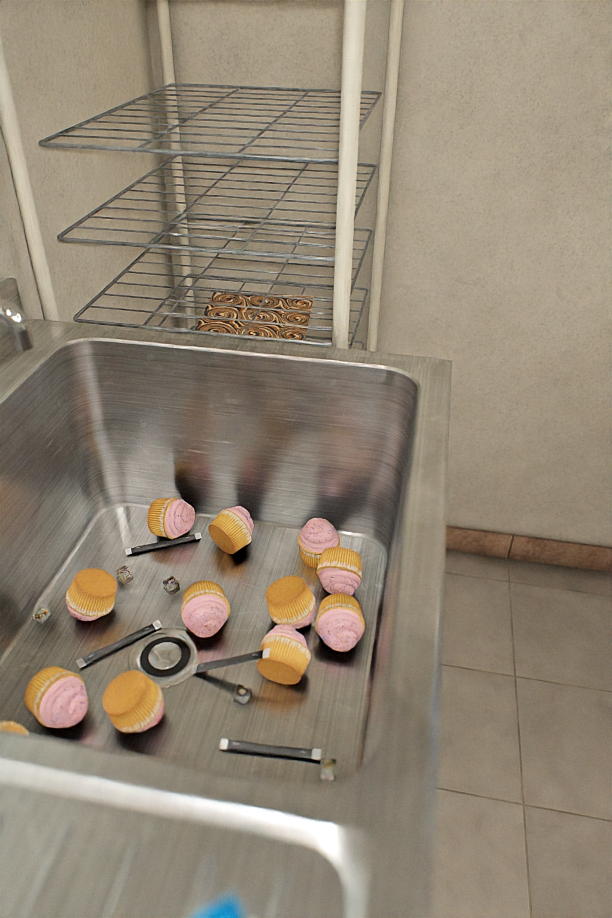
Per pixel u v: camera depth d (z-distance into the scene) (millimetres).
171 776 450
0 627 860
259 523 1075
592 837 1301
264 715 806
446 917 1191
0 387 847
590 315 1485
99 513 1089
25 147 987
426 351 1605
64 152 1090
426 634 544
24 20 950
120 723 758
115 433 1038
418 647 535
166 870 410
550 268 1445
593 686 1569
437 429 779
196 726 793
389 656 531
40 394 904
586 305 1474
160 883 405
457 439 1725
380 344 1617
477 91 1286
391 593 671
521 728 1482
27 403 877
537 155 1328
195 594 879
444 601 1770
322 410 951
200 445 1022
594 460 1685
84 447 1026
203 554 1019
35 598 934
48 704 758
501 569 1864
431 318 1557
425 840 418
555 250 1422
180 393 979
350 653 878
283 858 416
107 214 1256
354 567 929
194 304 1649
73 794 446
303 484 1024
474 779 1390
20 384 859
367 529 1046
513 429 1679
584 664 1617
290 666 805
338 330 946
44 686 767
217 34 1314
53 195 1073
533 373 1586
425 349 1603
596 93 1253
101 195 1226
